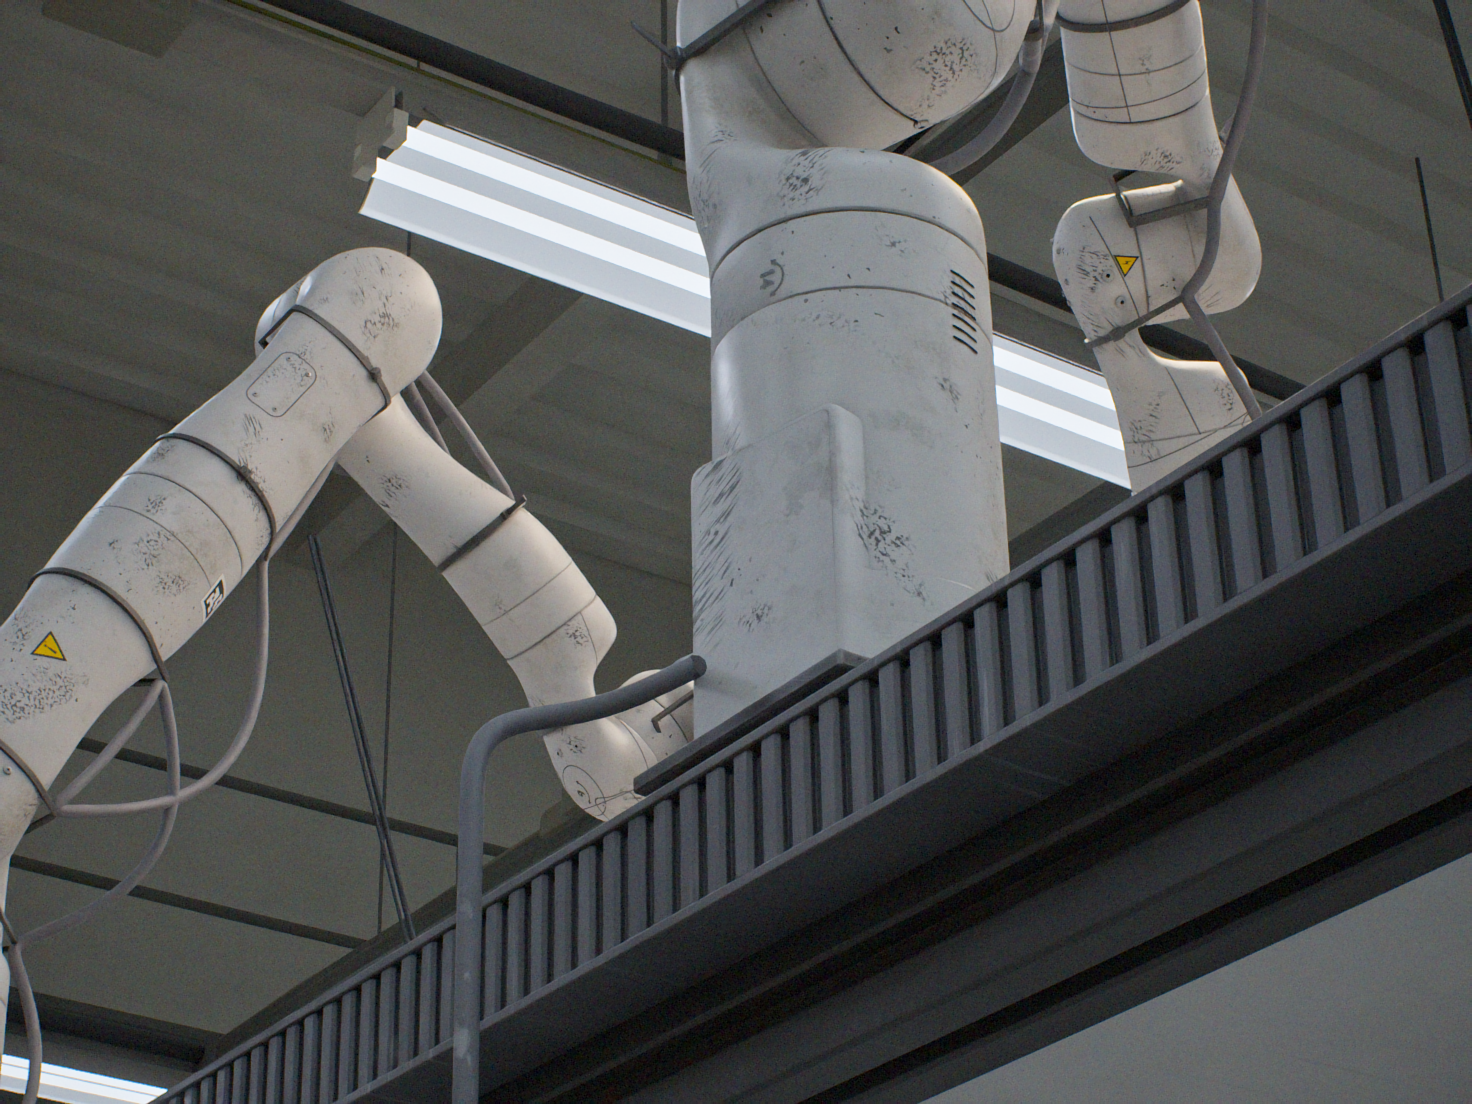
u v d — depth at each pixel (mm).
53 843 10615
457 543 1855
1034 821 761
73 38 9528
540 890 874
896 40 993
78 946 10499
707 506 931
